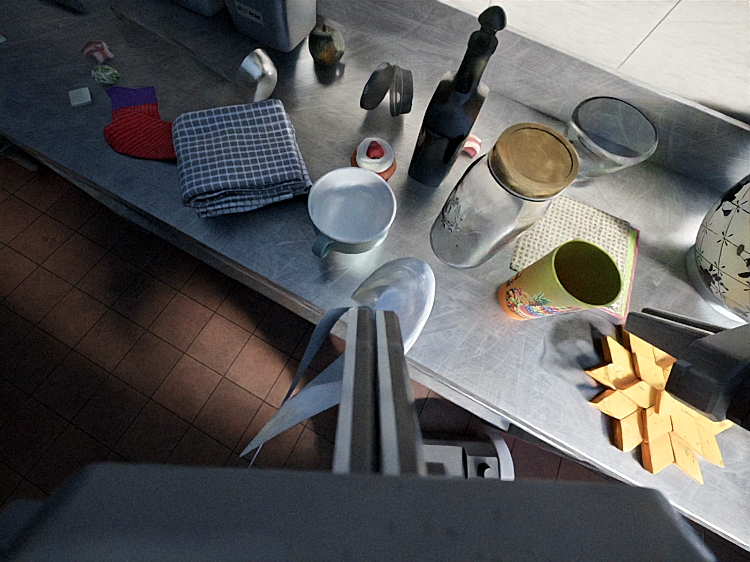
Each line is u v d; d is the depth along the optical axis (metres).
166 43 0.537
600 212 0.474
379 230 0.403
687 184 0.519
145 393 1.075
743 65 0.400
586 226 0.462
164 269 1.245
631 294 0.432
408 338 0.233
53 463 0.981
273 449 1.046
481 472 0.871
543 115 0.551
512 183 0.250
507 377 0.375
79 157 0.437
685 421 0.355
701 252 0.404
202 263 1.268
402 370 0.075
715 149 0.473
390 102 0.524
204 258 1.070
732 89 0.424
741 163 0.472
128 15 0.510
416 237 0.436
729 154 0.469
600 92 0.483
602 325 0.410
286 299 1.042
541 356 0.388
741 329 0.189
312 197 0.363
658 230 0.478
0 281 1.172
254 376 1.126
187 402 1.076
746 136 0.441
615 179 0.510
